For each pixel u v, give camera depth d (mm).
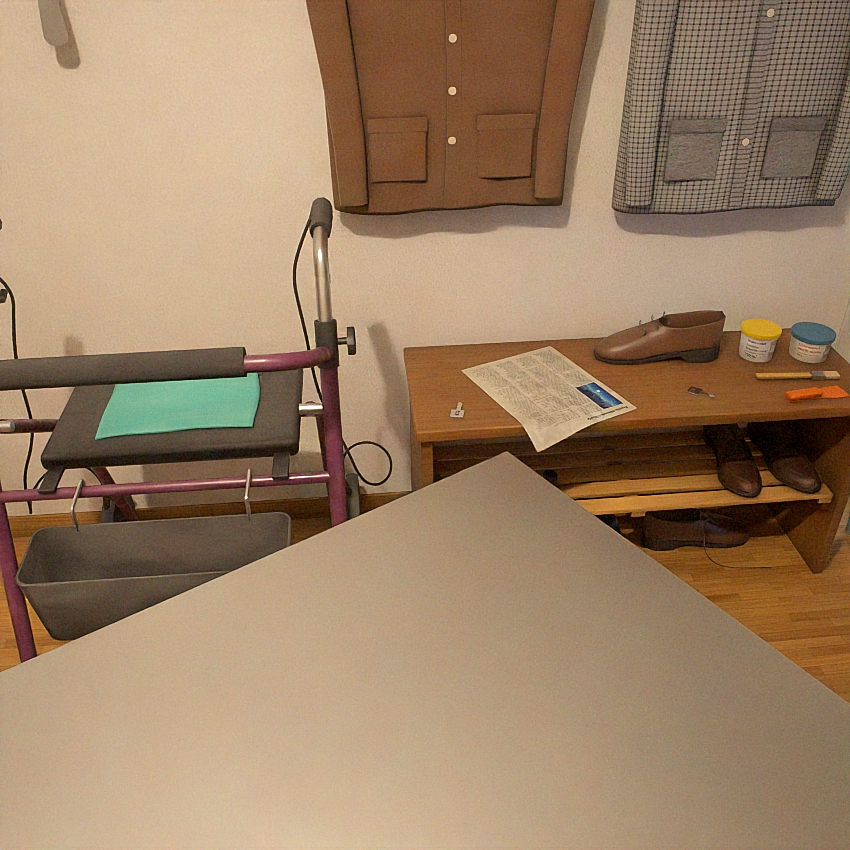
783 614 1699
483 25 1346
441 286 1676
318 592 659
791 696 571
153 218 1542
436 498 758
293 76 1429
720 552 1858
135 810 504
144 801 509
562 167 1481
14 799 509
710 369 1647
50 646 1640
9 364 973
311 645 614
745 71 1424
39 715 562
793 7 1374
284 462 1211
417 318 1711
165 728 553
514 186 1512
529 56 1384
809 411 1528
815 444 1757
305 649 610
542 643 614
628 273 1700
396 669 595
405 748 540
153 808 505
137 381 992
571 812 502
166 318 1656
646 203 1532
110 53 1379
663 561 1835
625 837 488
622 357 1656
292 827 495
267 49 1400
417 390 1586
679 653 604
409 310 1699
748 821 495
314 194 1547
